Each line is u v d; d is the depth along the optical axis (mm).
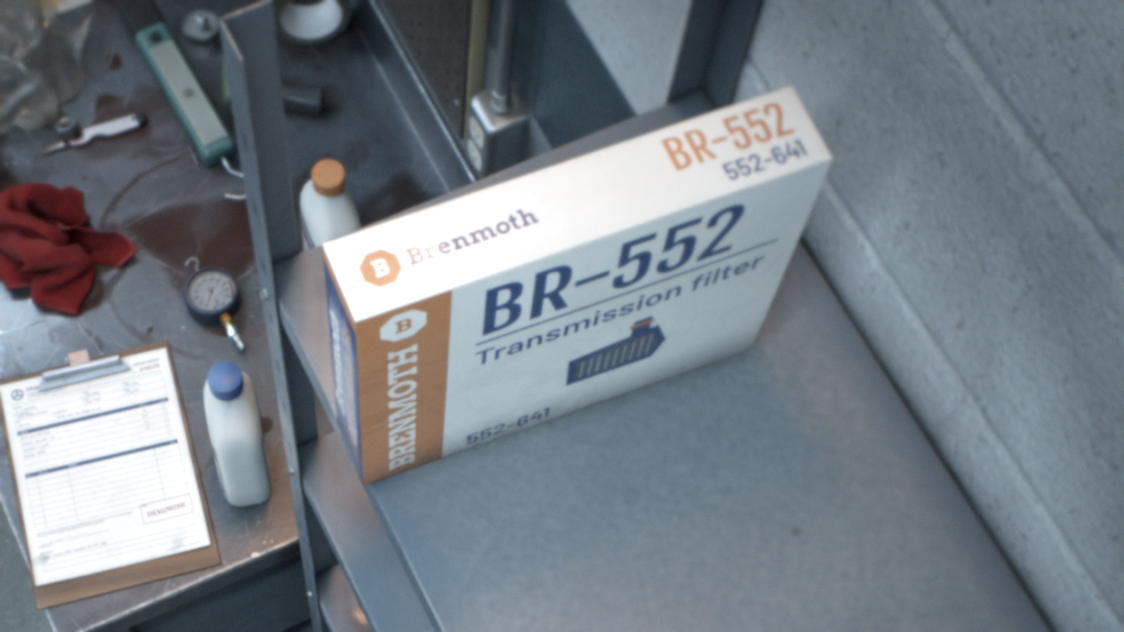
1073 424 974
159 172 2041
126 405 1923
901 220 1064
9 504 1886
